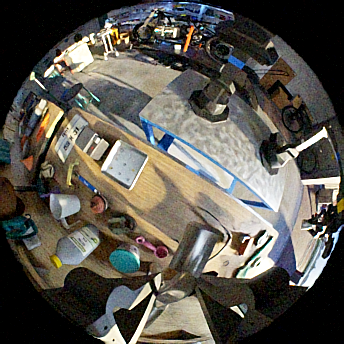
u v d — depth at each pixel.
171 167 0.363
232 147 0.432
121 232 0.312
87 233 0.258
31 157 0.256
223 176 0.948
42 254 0.099
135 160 0.351
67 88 1.135
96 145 0.275
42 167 0.254
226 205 0.373
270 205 0.444
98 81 1.216
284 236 1.381
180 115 0.418
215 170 0.943
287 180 1.445
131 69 1.286
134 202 0.345
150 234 0.342
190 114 0.423
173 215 0.354
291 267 1.462
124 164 0.337
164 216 0.351
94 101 1.191
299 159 1.587
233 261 0.362
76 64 0.841
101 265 0.288
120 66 1.275
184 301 0.277
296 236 1.463
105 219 0.330
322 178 0.741
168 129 0.411
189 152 0.931
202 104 0.398
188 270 0.051
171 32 0.586
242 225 0.376
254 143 0.449
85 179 0.331
